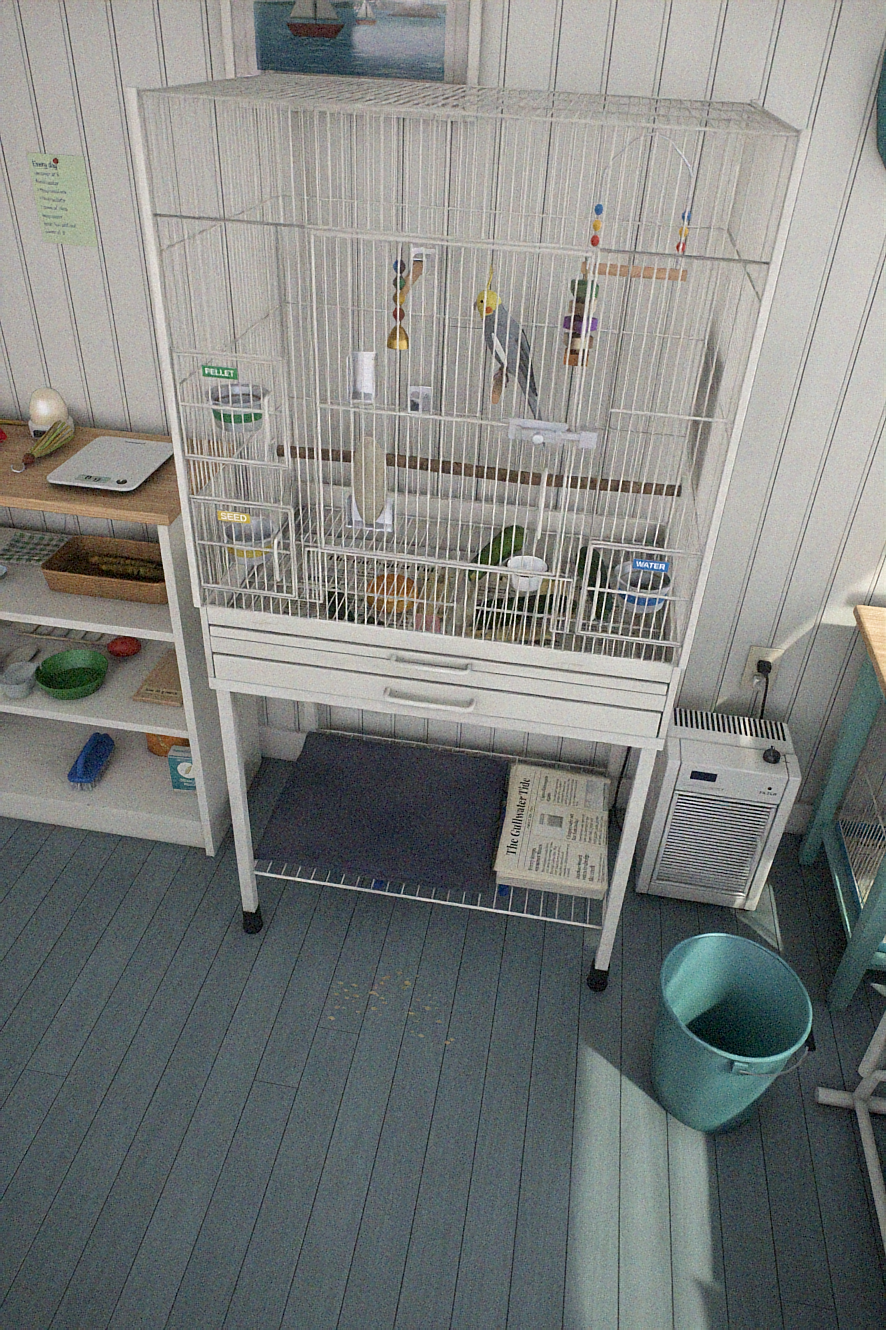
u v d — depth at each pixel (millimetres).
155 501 1642
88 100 1604
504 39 1457
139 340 1833
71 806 2090
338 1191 1516
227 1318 1363
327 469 1922
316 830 1936
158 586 1811
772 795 1835
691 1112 1599
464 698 1487
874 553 1830
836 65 1406
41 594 1860
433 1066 1704
